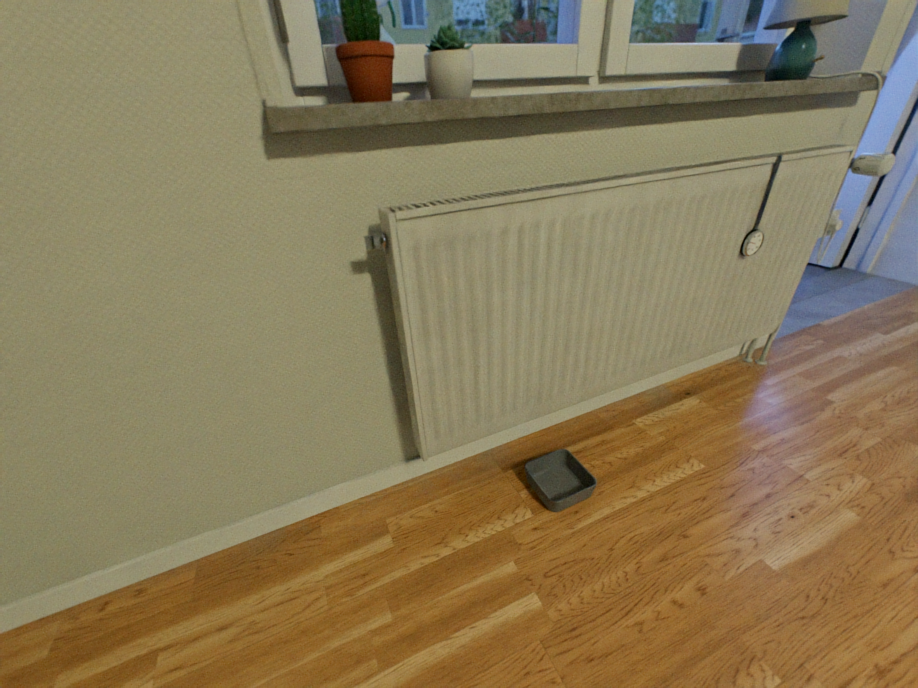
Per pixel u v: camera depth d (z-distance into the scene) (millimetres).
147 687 647
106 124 488
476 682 627
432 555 814
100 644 707
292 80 681
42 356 571
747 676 612
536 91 860
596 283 820
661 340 996
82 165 497
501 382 841
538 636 676
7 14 420
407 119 578
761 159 841
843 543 783
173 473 737
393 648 674
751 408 1140
